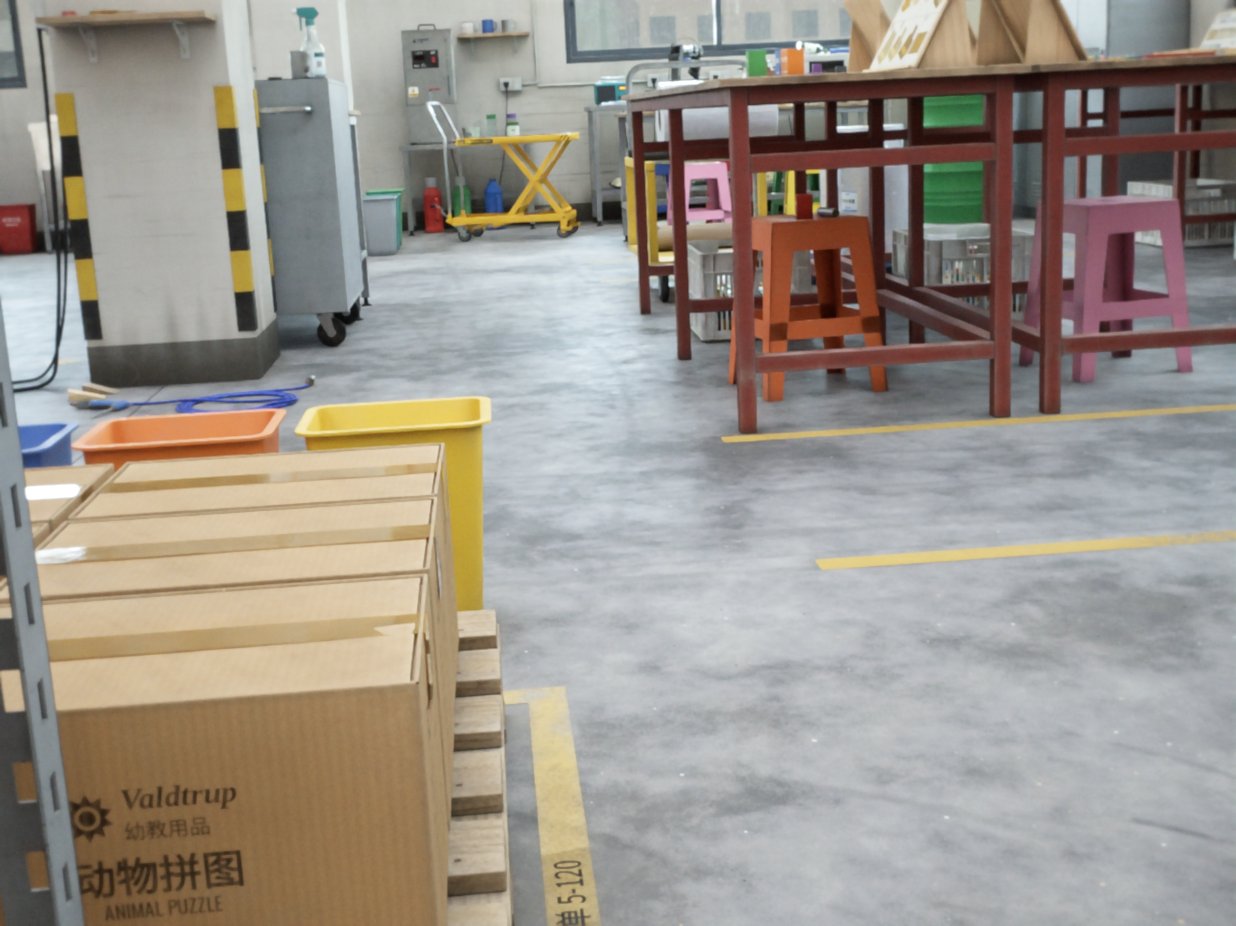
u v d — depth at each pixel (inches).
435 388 174.52
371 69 428.02
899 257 217.19
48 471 68.58
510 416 155.88
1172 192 283.87
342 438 84.17
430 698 46.00
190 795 40.28
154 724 39.81
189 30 177.68
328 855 41.00
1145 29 320.91
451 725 58.23
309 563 51.98
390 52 427.49
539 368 184.98
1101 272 158.37
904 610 90.67
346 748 40.43
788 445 136.34
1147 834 61.99
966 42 145.07
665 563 102.44
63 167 179.53
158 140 179.95
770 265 155.30
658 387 168.29
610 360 188.43
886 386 159.78
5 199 426.97
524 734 75.10
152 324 184.36
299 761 40.36
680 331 185.26
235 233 182.79
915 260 185.90
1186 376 159.79
